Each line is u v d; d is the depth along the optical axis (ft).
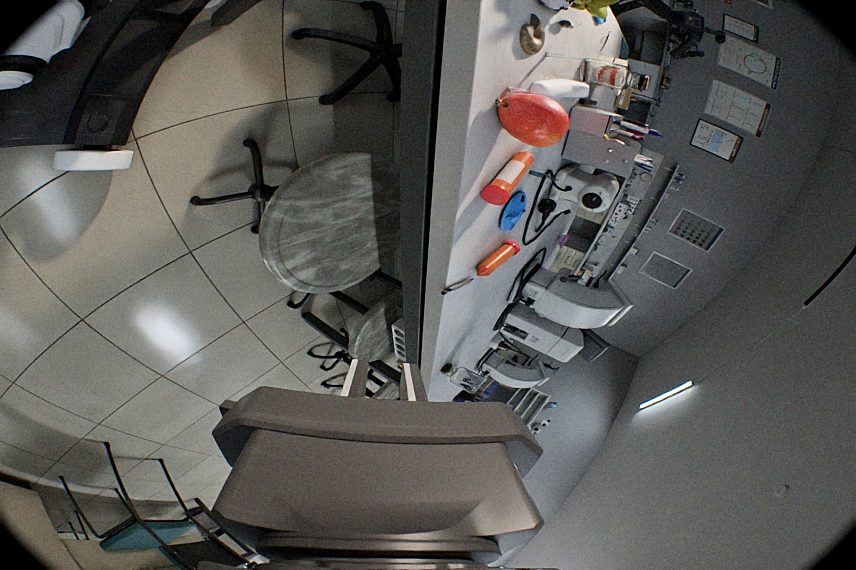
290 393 0.298
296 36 1.465
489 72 0.651
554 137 0.807
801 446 1.630
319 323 4.173
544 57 0.777
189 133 1.592
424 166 1.012
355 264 2.057
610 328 16.174
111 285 1.706
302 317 4.374
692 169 7.764
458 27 0.491
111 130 0.759
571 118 1.367
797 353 3.447
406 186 1.142
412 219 1.266
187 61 1.029
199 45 0.966
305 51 1.708
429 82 0.719
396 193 1.915
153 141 1.375
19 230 0.656
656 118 7.256
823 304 2.970
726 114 5.041
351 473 0.197
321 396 0.305
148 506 2.551
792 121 2.937
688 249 10.107
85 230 1.269
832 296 2.652
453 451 0.246
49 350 1.162
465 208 1.110
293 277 1.648
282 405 0.271
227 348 3.395
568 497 9.250
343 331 5.415
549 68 0.863
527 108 0.727
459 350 2.769
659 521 3.642
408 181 1.115
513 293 2.957
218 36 1.003
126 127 0.860
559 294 2.640
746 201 6.805
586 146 1.526
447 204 1.070
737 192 6.899
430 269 1.423
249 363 3.899
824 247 3.220
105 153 0.848
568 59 0.918
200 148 1.778
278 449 0.208
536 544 6.929
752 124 4.494
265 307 3.627
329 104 2.353
